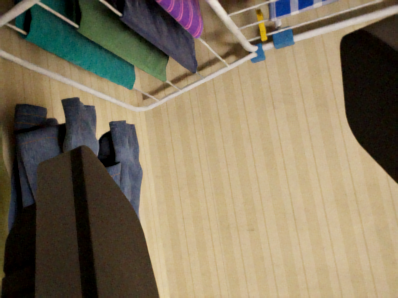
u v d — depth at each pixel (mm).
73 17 660
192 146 1052
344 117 914
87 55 748
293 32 974
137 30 704
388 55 50
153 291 61
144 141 1082
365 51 54
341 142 912
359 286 874
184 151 1060
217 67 1043
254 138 990
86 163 57
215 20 1056
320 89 939
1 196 409
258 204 973
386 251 859
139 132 1067
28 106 604
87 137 571
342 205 900
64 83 824
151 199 1054
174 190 1062
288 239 939
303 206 932
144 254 66
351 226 890
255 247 967
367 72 56
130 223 66
